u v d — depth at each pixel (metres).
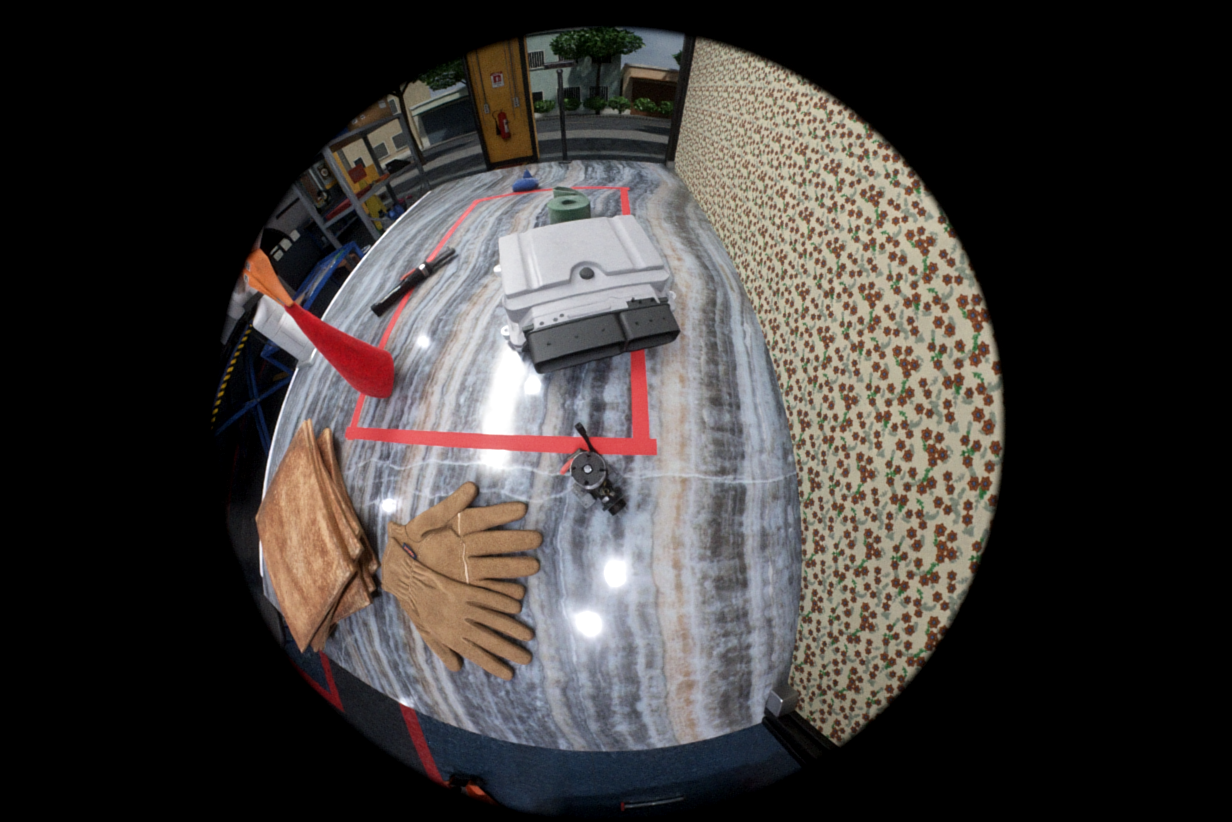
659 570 0.274
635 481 0.312
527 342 0.334
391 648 0.201
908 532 0.117
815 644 0.187
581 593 0.263
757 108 0.188
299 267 1.884
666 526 0.293
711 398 0.354
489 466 0.312
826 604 0.199
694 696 0.206
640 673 0.223
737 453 0.326
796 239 0.260
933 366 0.100
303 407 0.330
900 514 0.132
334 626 0.185
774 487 0.310
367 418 0.328
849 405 0.218
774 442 0.333
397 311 0.414
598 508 0.299
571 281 0.335
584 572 0.272
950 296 0.065
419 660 0.203
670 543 0.286
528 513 0.294
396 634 0.212
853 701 0.082
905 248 0.096
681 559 0.279
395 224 0.614
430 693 0.181
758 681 0.206
